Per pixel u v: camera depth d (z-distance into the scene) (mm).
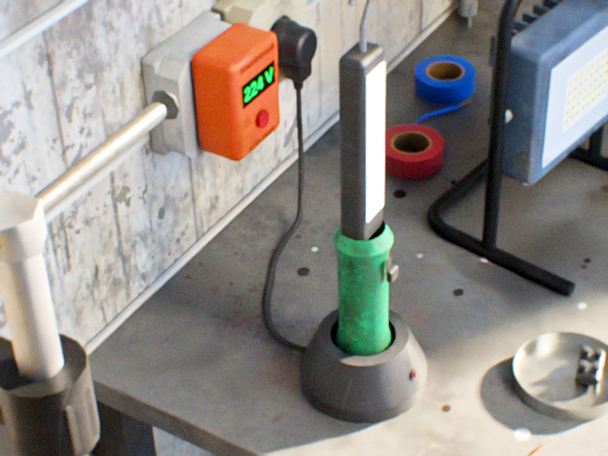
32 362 638
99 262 1023
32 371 643
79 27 913
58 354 647
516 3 978
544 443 957
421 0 1379
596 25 1045
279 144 1212
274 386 1011
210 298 1093
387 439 965
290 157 1239
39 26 877
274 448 961
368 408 970
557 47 1012
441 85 1301
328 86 1260
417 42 1404
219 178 1139
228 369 1027
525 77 1016
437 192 1196
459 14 1437
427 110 1301
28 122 898
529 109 1030
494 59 1006
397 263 1120
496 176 1065
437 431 969
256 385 1012
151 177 1048
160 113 668
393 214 1173
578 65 1045
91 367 1033
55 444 658
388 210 1178
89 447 673
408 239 1145
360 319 955
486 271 1108
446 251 1131
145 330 1065
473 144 1254
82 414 658
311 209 1183
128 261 1057
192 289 1102
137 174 1030
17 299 614
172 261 1115
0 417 683
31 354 635
